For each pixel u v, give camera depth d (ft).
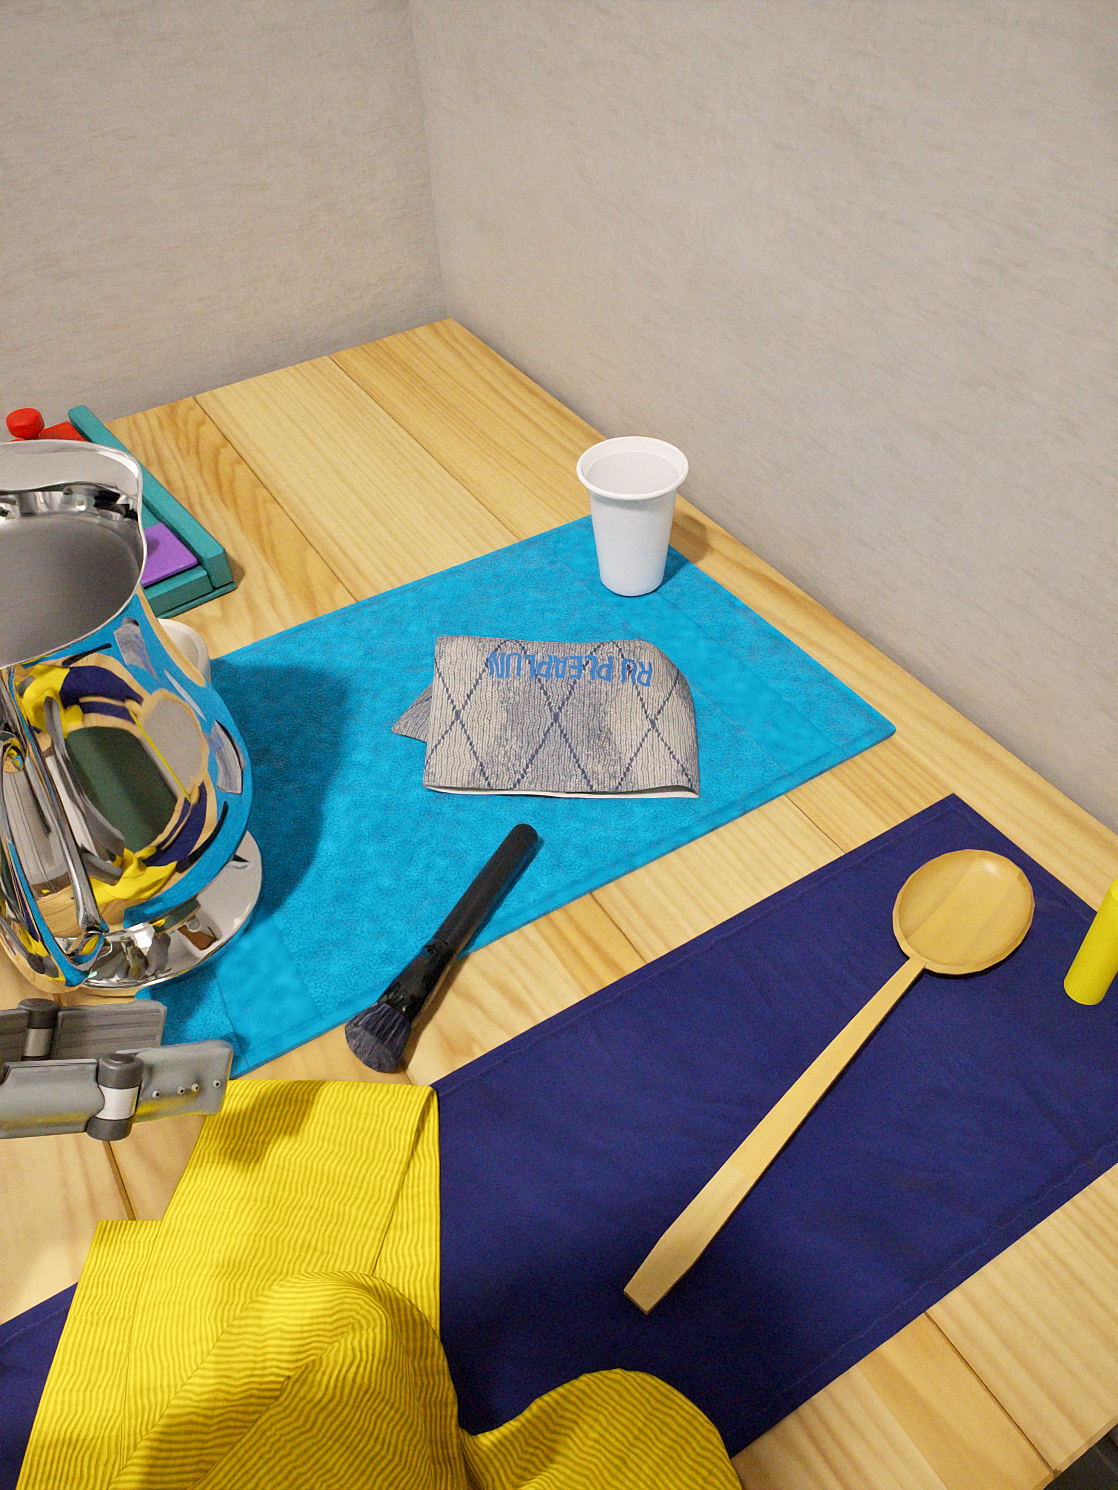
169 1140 1.661
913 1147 1.601
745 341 2.373
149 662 1.553
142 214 2.991
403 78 3.134
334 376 3.292
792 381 2.294
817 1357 1.417
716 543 2.636
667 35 2.203
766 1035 1.734
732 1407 1.383
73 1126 1.257
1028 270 1.717
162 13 2.749
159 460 3.006
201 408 3.198
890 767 2.117
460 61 2.920
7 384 3.066
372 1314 1.337
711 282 2.392
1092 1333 1.426
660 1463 1.335
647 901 1.925
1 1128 1.208
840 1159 1.593
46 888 1.573
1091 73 1.513
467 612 2.477
